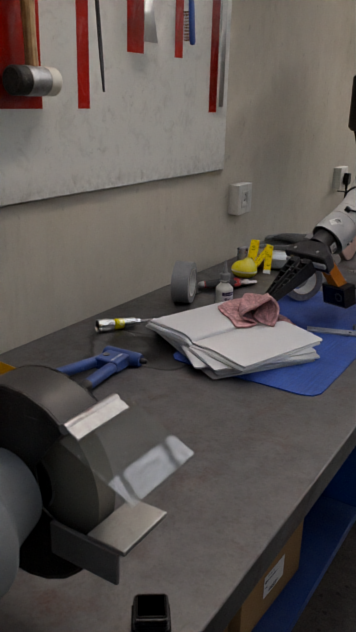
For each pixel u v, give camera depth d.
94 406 0.471
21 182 1.110
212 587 0.607
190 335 1.131
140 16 1.297
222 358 1.064
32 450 0.482
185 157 1.550
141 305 1.417
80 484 0.482
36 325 1.233
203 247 1.742
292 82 2.026
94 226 1.324
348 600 1.729
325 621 1.657
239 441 0.866
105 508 0.485
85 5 1.158
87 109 1.217
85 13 1.162
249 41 1.733
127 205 1.407
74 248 1.283
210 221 1.746
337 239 1.314
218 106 1.588
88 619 0.567
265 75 1.855
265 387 1.030
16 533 0.429
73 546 0.478
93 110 1.232
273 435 0.884
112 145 1.303
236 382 1.046
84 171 1.245
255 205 1.973
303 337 1.158
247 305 1.209
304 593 1.506
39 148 1.131
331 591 1.759
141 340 1.215
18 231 1.143
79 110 1.199
